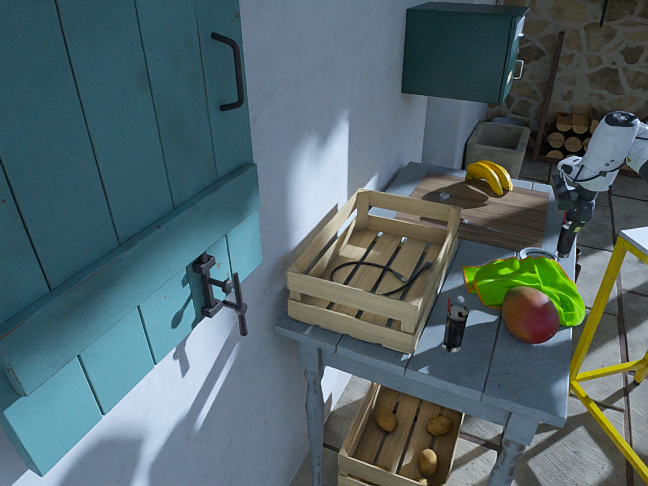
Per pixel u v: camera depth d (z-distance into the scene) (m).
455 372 0.940
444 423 1.620
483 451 1.594
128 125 0.528
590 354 1.961
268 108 0.893
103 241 0.533
